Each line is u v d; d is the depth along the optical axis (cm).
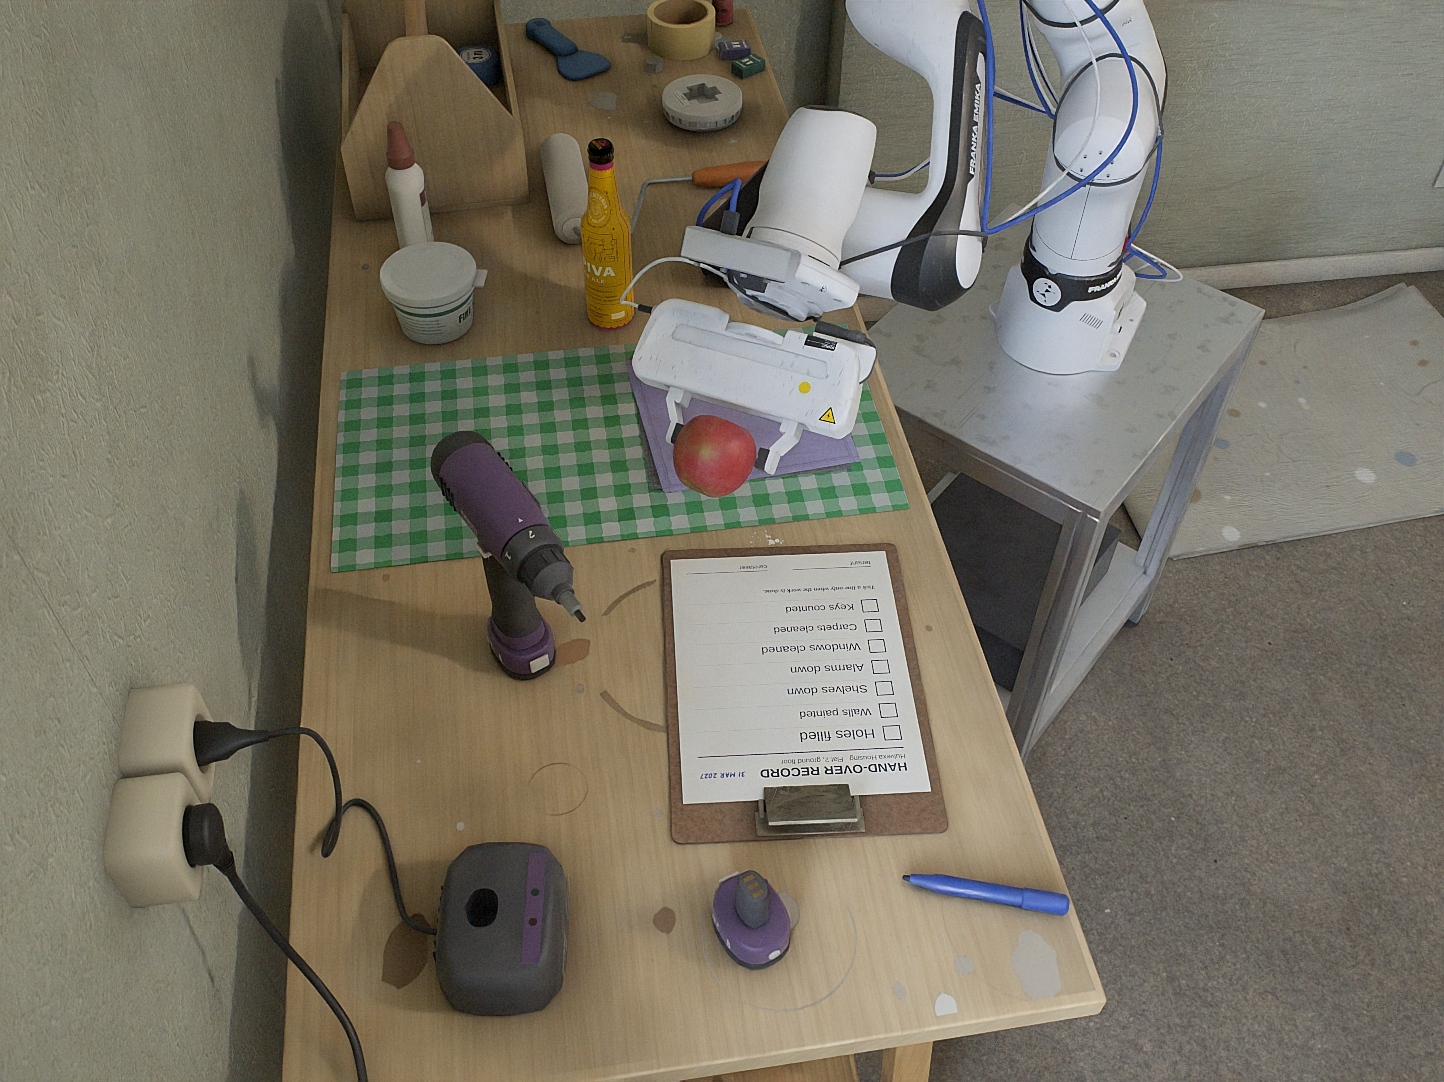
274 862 121.9
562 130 180.9
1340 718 211.3
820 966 102.1
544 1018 99.2
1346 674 217.1
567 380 146.6
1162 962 183.9
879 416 143.4
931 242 114.0
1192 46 240.6
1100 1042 176.3
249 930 110.7
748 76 190.5
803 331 152.5
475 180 165.3
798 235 111.1
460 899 99.5
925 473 247.1
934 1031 99.2
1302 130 258.3
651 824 110.2
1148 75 139.9
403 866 107.4
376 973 101.3
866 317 275.4
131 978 82.2
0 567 70.0
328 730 116.0
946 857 108.4
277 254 155.3
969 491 209.4
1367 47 246.3
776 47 239.2
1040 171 256.3
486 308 155.1
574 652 121.9
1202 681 216.0
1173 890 191.2
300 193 175.2
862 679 119.7
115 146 97.6
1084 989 101.0
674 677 119.8
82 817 77.4
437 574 128.0
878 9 116.5
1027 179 257.2
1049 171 148.4
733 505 134.3
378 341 151.0
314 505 134.0
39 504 76.3
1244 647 220.7
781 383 111.6
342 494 134.8
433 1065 96.7
